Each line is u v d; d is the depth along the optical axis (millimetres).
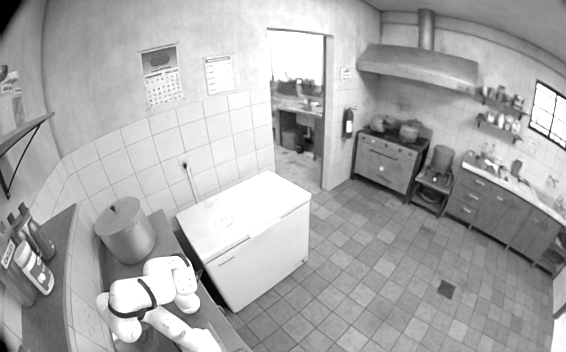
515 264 1506
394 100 2800
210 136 1467
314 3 1495
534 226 1297
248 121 1651
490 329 1021
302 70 3833
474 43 1490
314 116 3360
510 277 1395
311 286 1783
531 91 1130
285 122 4330
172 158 1315
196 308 729
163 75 1021
